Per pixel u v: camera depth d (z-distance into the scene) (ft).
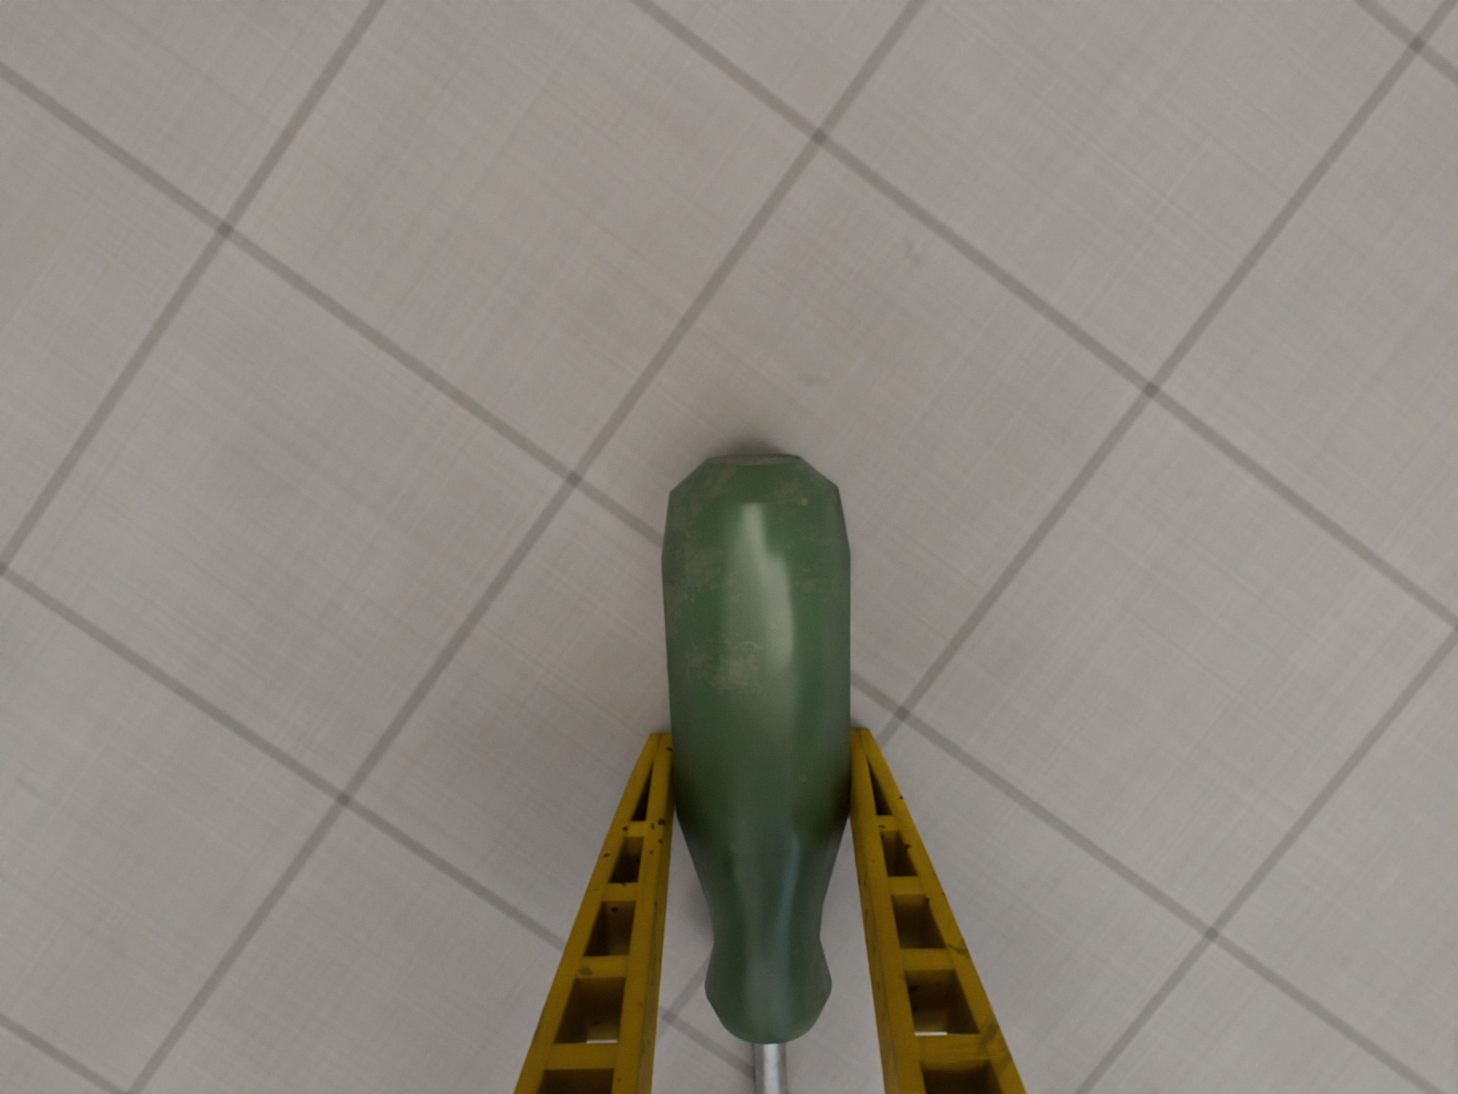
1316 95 0.544
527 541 0.563
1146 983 0.598
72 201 0.539
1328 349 0.559
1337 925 0.596
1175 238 0.551
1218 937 0.596
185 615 0.564
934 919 0.431
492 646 0.569
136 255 0.542
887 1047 0.391
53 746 0.571
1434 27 0.541
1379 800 0.588
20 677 0.567
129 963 0.586
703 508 0.460
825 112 0.541
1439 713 0.583
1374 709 0.582
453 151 0.539
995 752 0.581
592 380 0.554
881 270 0.550
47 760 0.572
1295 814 0.588
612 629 0.569
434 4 0.531
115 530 0.559
